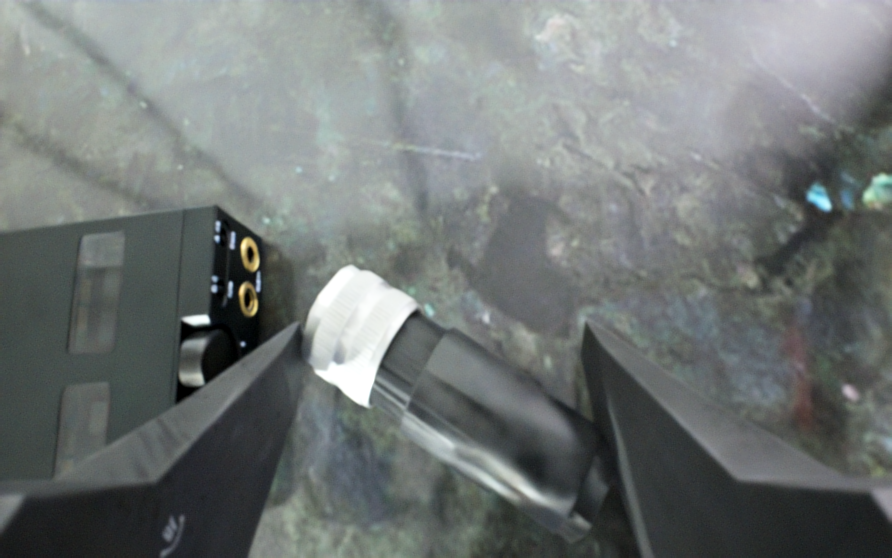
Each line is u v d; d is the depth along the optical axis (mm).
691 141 141
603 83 149
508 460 105
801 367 124
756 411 124
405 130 156
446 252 145
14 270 135
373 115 159
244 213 158
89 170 171
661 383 94
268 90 167
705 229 135
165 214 131
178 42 178
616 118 146
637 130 144
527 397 109
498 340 137
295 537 134
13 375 128
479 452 107
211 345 124
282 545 134
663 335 131
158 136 170
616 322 133
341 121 160
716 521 75
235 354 136
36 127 179
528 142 149
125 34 182
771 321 128
